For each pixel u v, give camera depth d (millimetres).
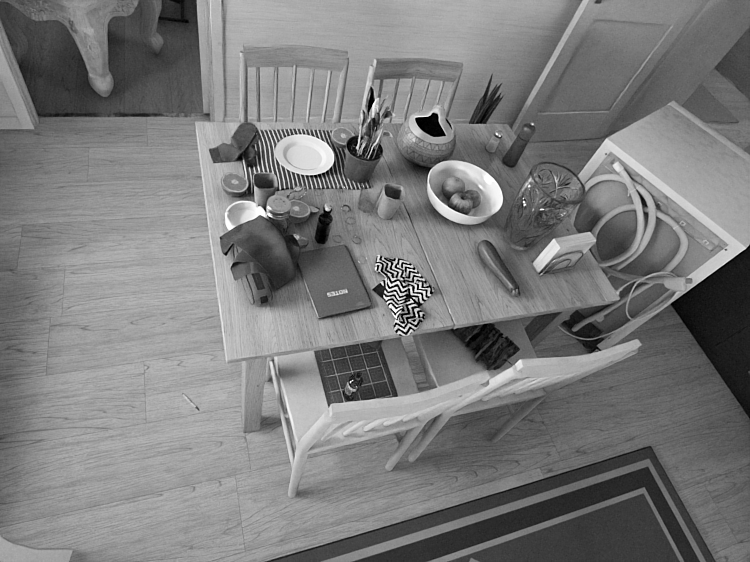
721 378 2384
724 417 2247
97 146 2347
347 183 1495
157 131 2497
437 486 1766
